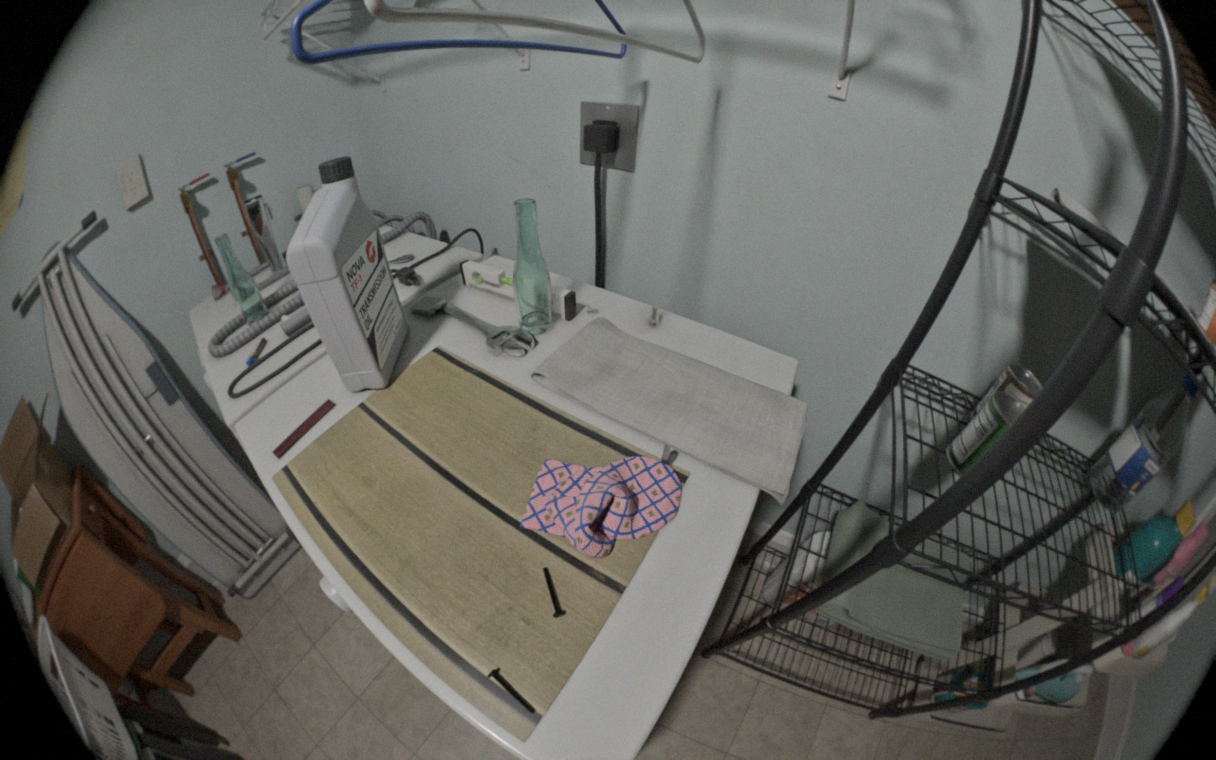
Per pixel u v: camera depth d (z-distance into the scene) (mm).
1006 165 272
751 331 673
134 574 323
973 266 399
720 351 512
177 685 366
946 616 495
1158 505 253
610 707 207
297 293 588
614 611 262
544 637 241
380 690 701
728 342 529
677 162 553
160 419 512
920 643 471
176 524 547
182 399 572
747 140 479
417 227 1003
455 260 682
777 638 907
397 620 233
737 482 357
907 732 624
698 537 313
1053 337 361
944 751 533
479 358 471
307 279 297
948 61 267
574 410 416
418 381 430
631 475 347
